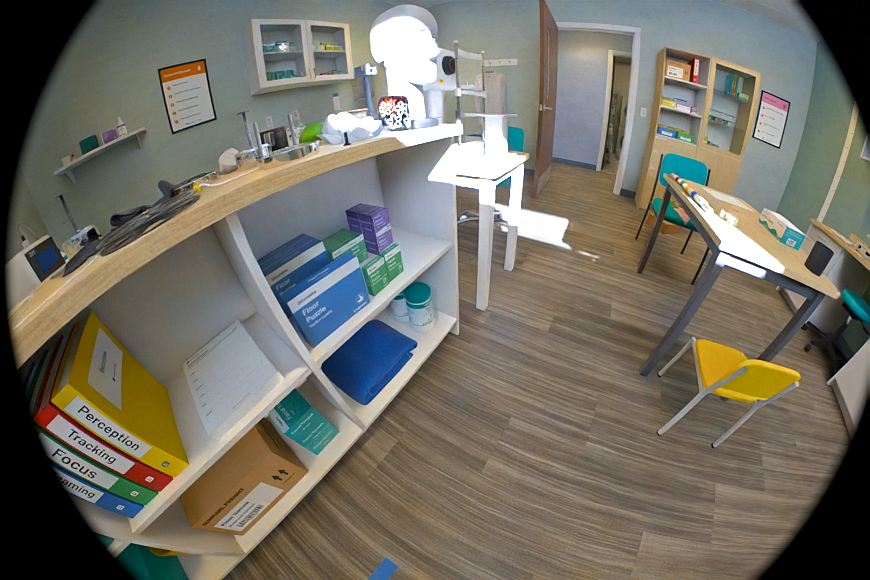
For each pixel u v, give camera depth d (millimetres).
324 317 545
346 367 837
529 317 1267
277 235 649
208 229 463
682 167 1356
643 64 1835
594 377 935
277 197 614
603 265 1601
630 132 2369
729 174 1601
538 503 568
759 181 1557
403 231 1001
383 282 705
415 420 856
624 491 530
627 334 1097
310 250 630
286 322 409
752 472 360
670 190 1093
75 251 153
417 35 440
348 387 794
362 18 2211
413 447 766
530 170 3428
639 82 1986
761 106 1157
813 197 880
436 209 871
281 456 486
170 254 386
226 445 317
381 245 840
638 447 644
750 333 894
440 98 1070
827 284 248
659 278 1435
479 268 1180
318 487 613
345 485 633
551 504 557
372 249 858
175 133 1209
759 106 1172
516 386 954
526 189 2938
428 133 558
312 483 546
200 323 482
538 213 2336
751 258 426
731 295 1189
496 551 455
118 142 772
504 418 844
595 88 3195
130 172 978
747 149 1516
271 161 328
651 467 566
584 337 1123
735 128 1494
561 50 3109
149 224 193
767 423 472
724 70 1243
